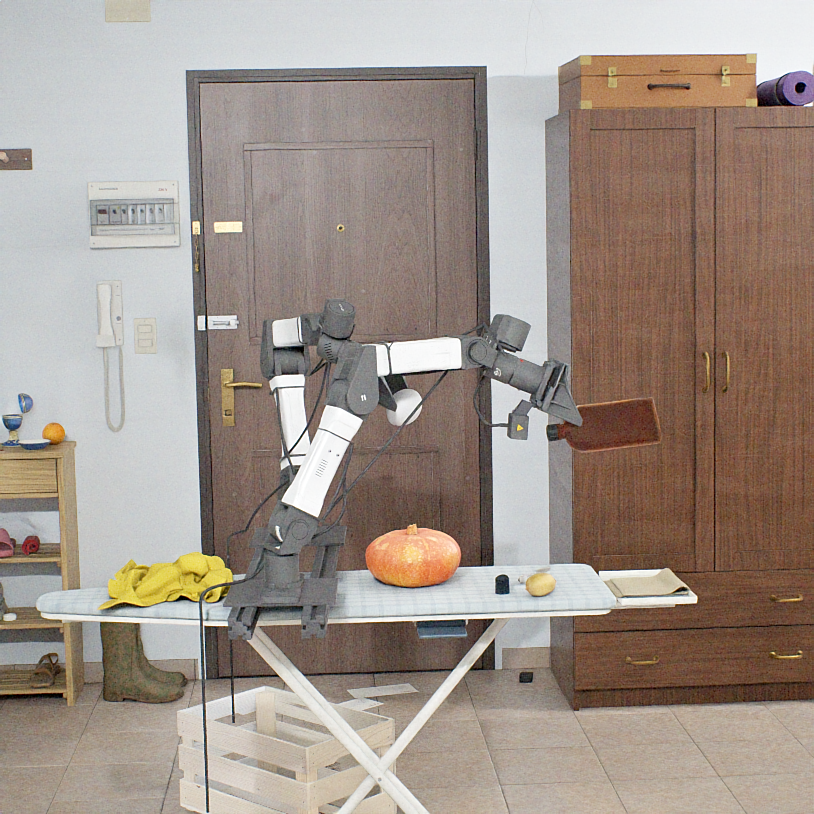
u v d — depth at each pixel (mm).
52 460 5334
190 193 5537
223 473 5651
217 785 4524
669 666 5250
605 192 5080
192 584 3122
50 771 4777
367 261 5599
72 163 5508
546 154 5564
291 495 2959
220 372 5613
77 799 4537
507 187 5599
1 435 5594
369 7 5507
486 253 5616
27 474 5334
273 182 5552
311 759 4090
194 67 5496
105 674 5471
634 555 5203
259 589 2986
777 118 5077
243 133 5529
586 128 5047
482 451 5690
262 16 5490
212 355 5605
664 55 5121
